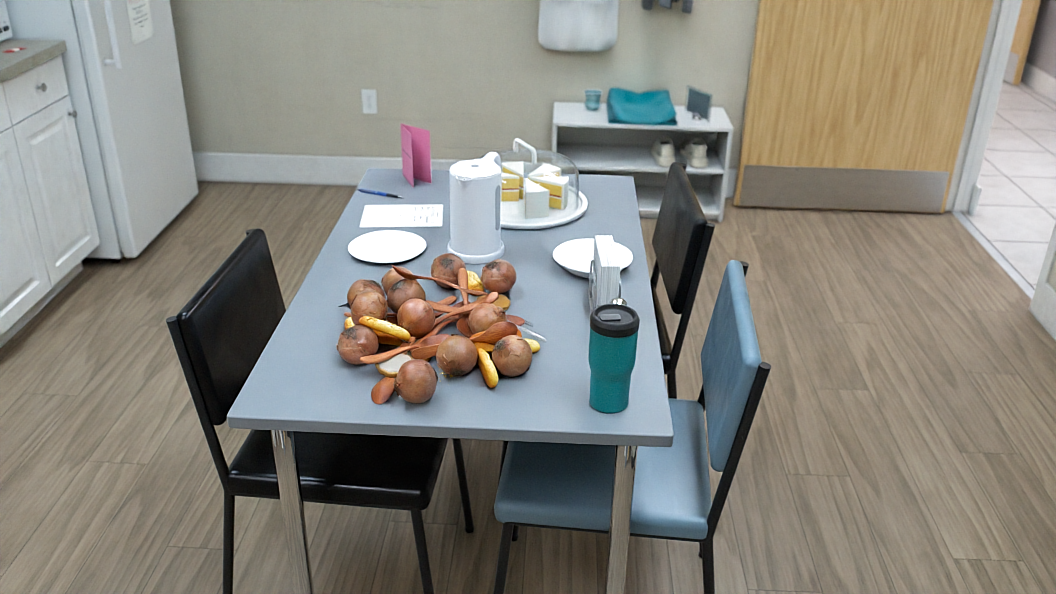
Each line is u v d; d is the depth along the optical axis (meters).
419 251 2.117
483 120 4.373
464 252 2.082
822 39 3.977
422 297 1.816
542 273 2.047
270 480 1.828
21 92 3.048
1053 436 2.780
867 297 3.571
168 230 4.035
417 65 4.267
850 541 2.369
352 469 1.853
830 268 3.794
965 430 2.804
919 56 3.990
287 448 1.644
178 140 4.055
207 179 4.569
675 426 1.998
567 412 1.578
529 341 1.744
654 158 4.226
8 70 2.928
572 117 4.099
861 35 3.961
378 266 2.066
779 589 2.219
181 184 4.107
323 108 4.385
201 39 4.259
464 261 2.082
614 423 1.552
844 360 3.156
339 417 1.555
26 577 2.211
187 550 2.305
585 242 2.141
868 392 2.983
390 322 1.836
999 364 3.146
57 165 3.293
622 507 1.662
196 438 2.715
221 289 1.805
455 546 2.336
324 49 4.253
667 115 4.035
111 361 3.081
